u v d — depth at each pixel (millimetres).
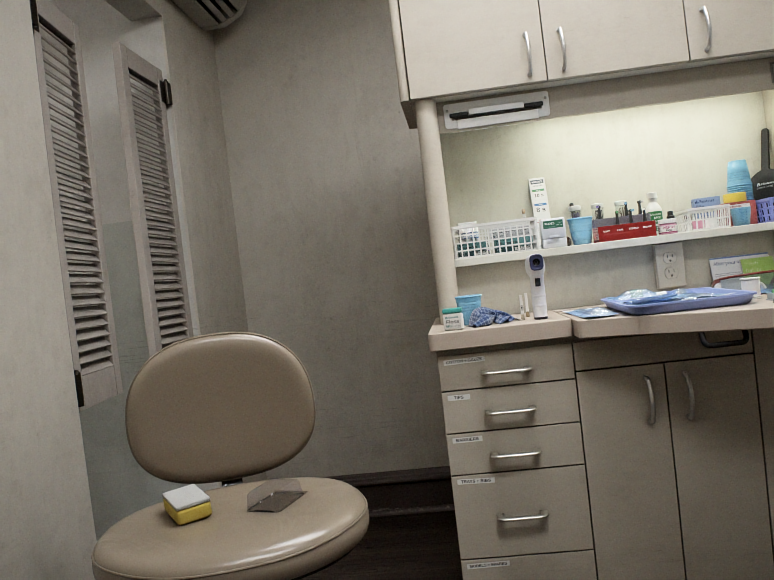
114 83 2418
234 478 1414
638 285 1768
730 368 1463
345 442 2923
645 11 1630
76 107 1883
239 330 2835
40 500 1425
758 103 1899
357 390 2911
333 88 2882
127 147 2078
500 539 1524
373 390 2904
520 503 1517
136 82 2410
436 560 2363
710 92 1685
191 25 2674
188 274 2411
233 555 1019
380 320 2892
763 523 1465
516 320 1593
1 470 1318
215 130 2822
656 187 1934
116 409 2454
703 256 1749
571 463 1503
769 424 1458
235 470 1402
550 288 1791
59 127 2444
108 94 2421
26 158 1515
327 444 2932
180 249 2361
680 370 1474
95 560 1071
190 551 1032
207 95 2771
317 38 2883
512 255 1729
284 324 2934
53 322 1548
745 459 1465
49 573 1424
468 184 1987
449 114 1743
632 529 1494
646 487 1488
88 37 2423
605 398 1492
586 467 1501
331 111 2886
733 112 1906
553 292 1790
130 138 2078
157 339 2104
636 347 1482
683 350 1472
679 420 1477
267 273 2935
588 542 1505
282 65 2901
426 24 1684
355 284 2898
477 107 1739
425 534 2615
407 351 2885
